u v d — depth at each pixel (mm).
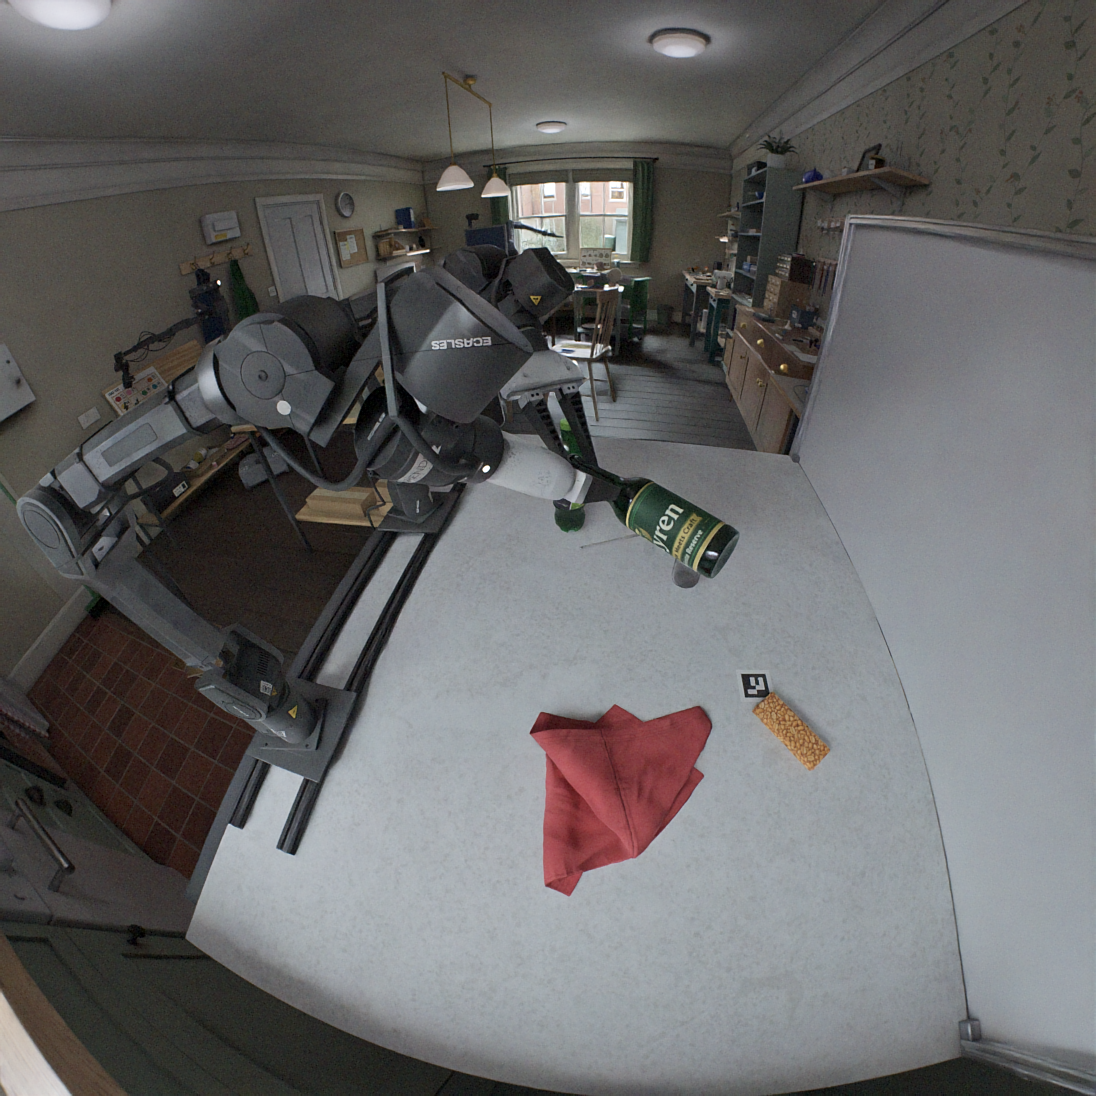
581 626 638
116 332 1497
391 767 478
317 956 296
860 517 689
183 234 1683
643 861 391
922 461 496
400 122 2336
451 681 573
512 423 2827
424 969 303
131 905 393
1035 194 435
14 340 900
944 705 408
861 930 289
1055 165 350
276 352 151
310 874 367
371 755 488
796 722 483
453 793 456
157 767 1049
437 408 191
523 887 375
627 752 477
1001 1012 146
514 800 450
